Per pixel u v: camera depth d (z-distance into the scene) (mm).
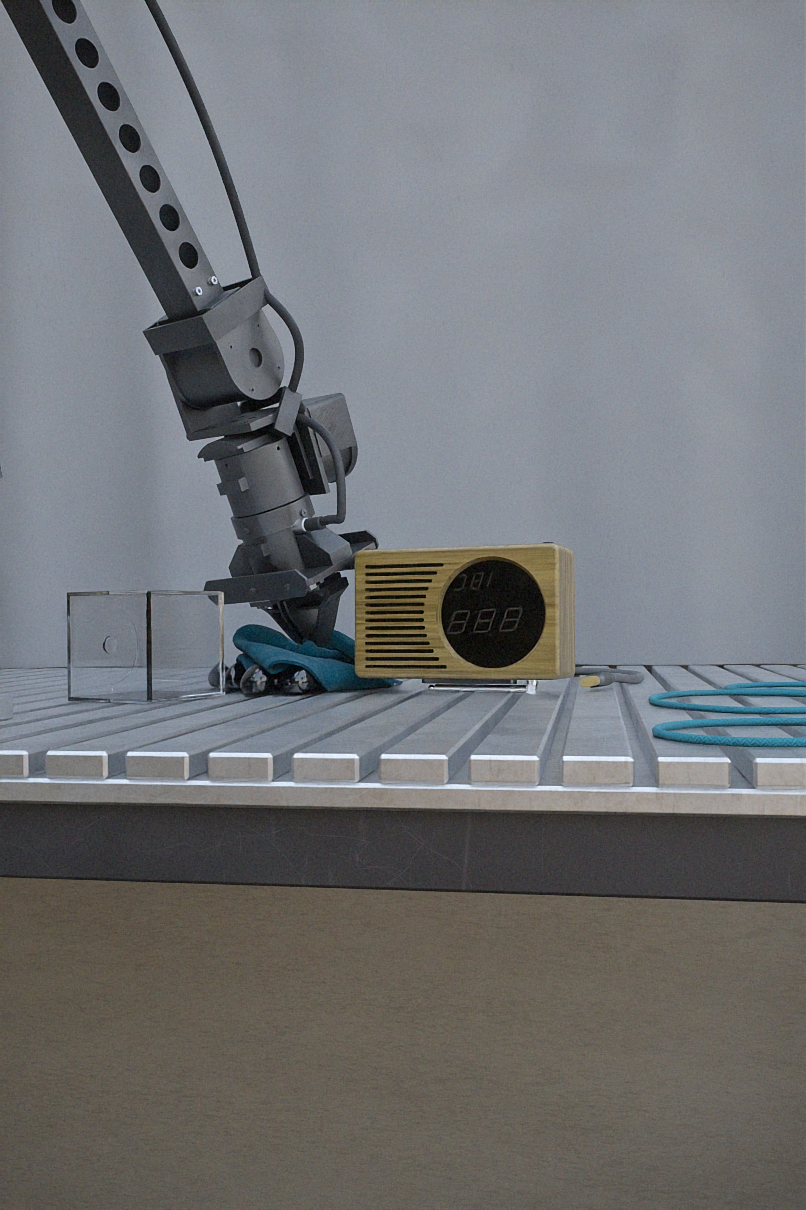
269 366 784
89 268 1302
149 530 1261
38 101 1304
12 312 1302
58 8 686
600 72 1183
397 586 780
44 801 467
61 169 1303
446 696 751
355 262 1227
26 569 1293
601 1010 1237
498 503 1214
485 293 1213
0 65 1312
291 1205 1297
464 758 492
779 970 1204
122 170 704
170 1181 1322
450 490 1217
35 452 1297
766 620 1161
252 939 1307
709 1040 1217
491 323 1213
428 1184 1269
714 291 1160
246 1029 1307
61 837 476
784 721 527
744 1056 1210
